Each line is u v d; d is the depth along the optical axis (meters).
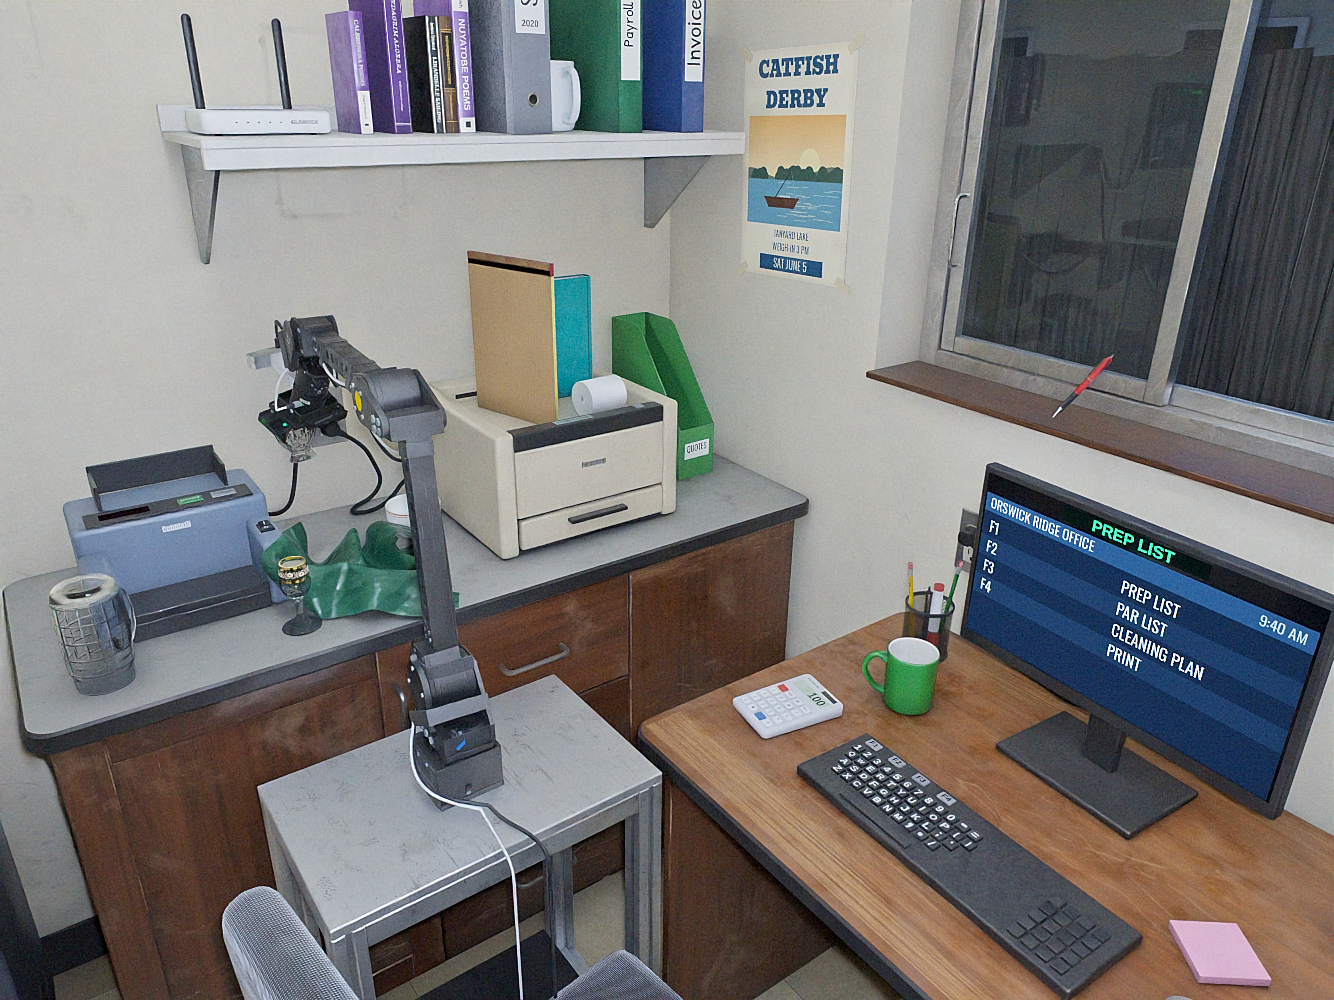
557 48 1.814
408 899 1.150
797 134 1.777
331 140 1.399
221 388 1.705
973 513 1.630
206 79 1.538
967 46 1.584
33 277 1.487
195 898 1.443
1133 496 1.391
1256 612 1.074
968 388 1.642
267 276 1.689
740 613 1.971
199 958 1.481
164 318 1.614
